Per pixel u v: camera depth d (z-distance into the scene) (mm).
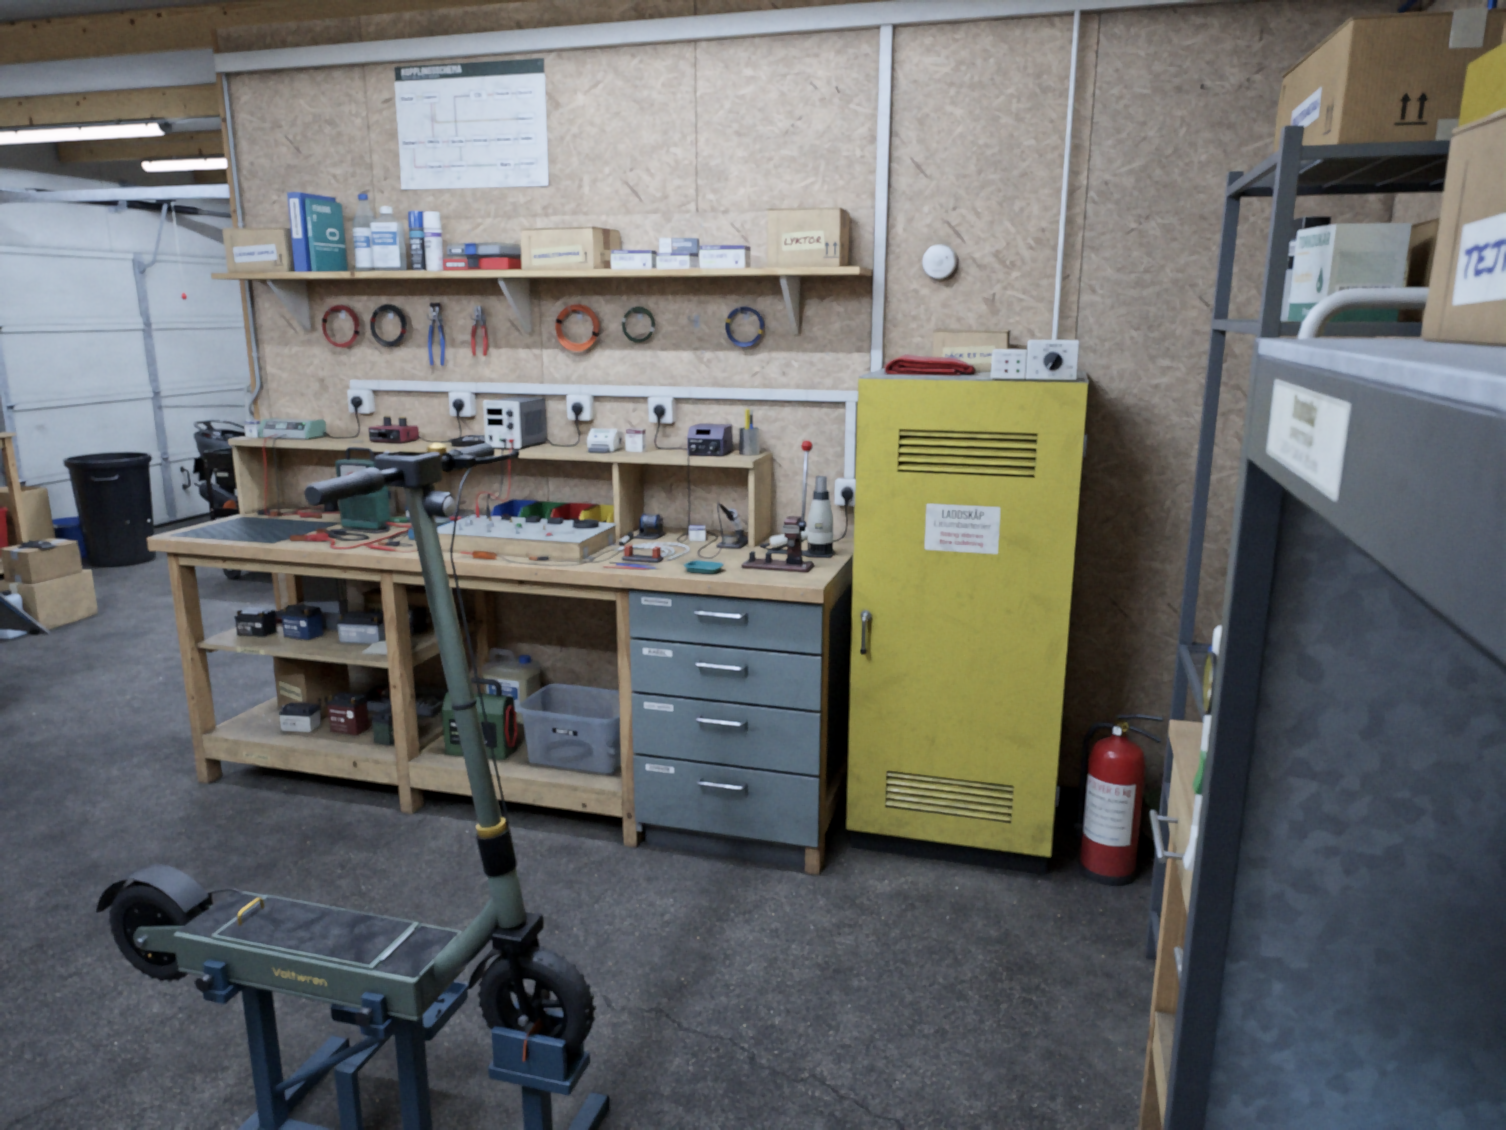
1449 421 401
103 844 3315
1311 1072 932
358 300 3798
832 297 3326
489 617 3914
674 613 3048
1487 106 1481
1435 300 723
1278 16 2836
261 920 2003
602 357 3589
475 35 3423
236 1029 2466
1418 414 435
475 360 3724
